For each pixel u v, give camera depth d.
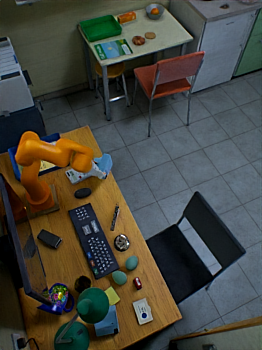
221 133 2.874
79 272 1.438
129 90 3.195
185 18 2.634
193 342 1.263
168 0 2.769
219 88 3.219
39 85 2.922
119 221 1.583
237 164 2.677
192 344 1.298
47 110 3.029
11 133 1.895
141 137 2.842
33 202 1.544
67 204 1.636
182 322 1.981
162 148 2.772
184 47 2.587
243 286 2.108
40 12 2.370
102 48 2.389
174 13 2.771
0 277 1.243
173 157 2.716
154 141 2.816
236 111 3.034
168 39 2.467
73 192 1.677
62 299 1.293
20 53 2.575
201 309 2.025
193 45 2.668
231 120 2.966
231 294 2.078
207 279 1.692
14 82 1.626
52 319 1.327
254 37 2.802
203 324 1.976
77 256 1.480
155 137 2.843
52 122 2.941
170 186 2.550
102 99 3.119
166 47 2.442
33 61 2.688
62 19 2.490
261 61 3.157
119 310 1.348
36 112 1.843
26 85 1.677
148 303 1.364
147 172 2.626
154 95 2.506
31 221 1.581
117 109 3.041
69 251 1.494
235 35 2.697
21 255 1.016
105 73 2.448
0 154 1.819
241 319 1.993
